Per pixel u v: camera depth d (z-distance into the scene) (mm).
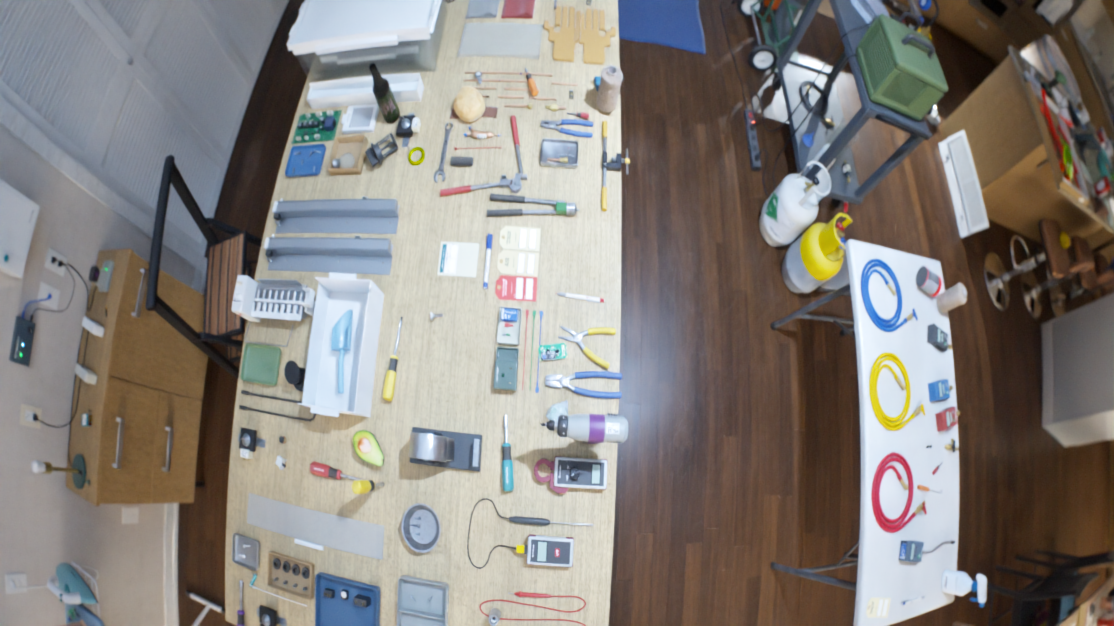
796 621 1742
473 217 1257
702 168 2211
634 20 2425
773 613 1754
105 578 1188
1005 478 1857
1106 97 1788
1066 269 1496
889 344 1265
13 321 779
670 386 1973
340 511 1081
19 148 719
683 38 2406
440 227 1250
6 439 726
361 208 1224
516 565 1067
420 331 1186
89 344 1149
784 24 2262
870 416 1213
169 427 1514
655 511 1859
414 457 1002
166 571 1625
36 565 793
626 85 2312
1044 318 2111
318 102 1316
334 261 1223
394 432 1129
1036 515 1787
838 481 1882
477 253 1233
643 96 2299
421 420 1138
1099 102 1766
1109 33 1524
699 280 2080
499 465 1119
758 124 2289
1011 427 1929
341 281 1117
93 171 1164
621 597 1780
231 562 1030
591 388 1163
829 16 2557
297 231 1243
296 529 1064
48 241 941
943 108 2457
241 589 1005
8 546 663
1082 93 1992
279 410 1131
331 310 1190
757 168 2196
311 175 1278
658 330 2026
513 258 1232
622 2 2458
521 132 1319
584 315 1203
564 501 1103
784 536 1831
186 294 1630
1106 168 1309
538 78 1366
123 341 1229
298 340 1175
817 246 1769
